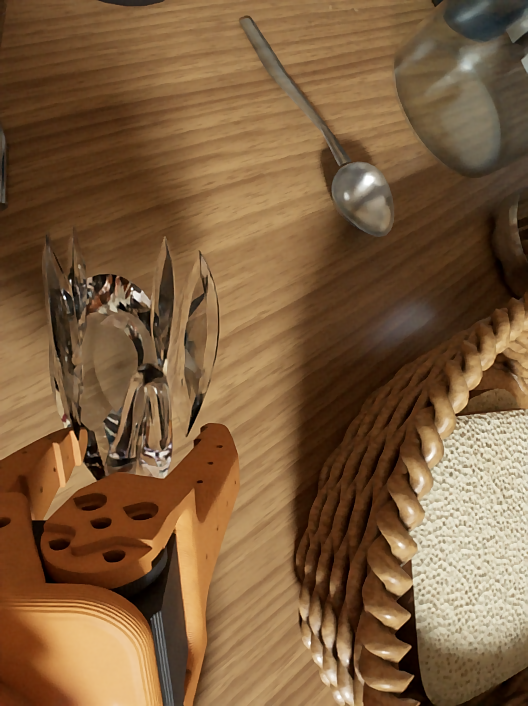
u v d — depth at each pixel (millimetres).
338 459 231
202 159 242
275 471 234
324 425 251
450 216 326
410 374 241
